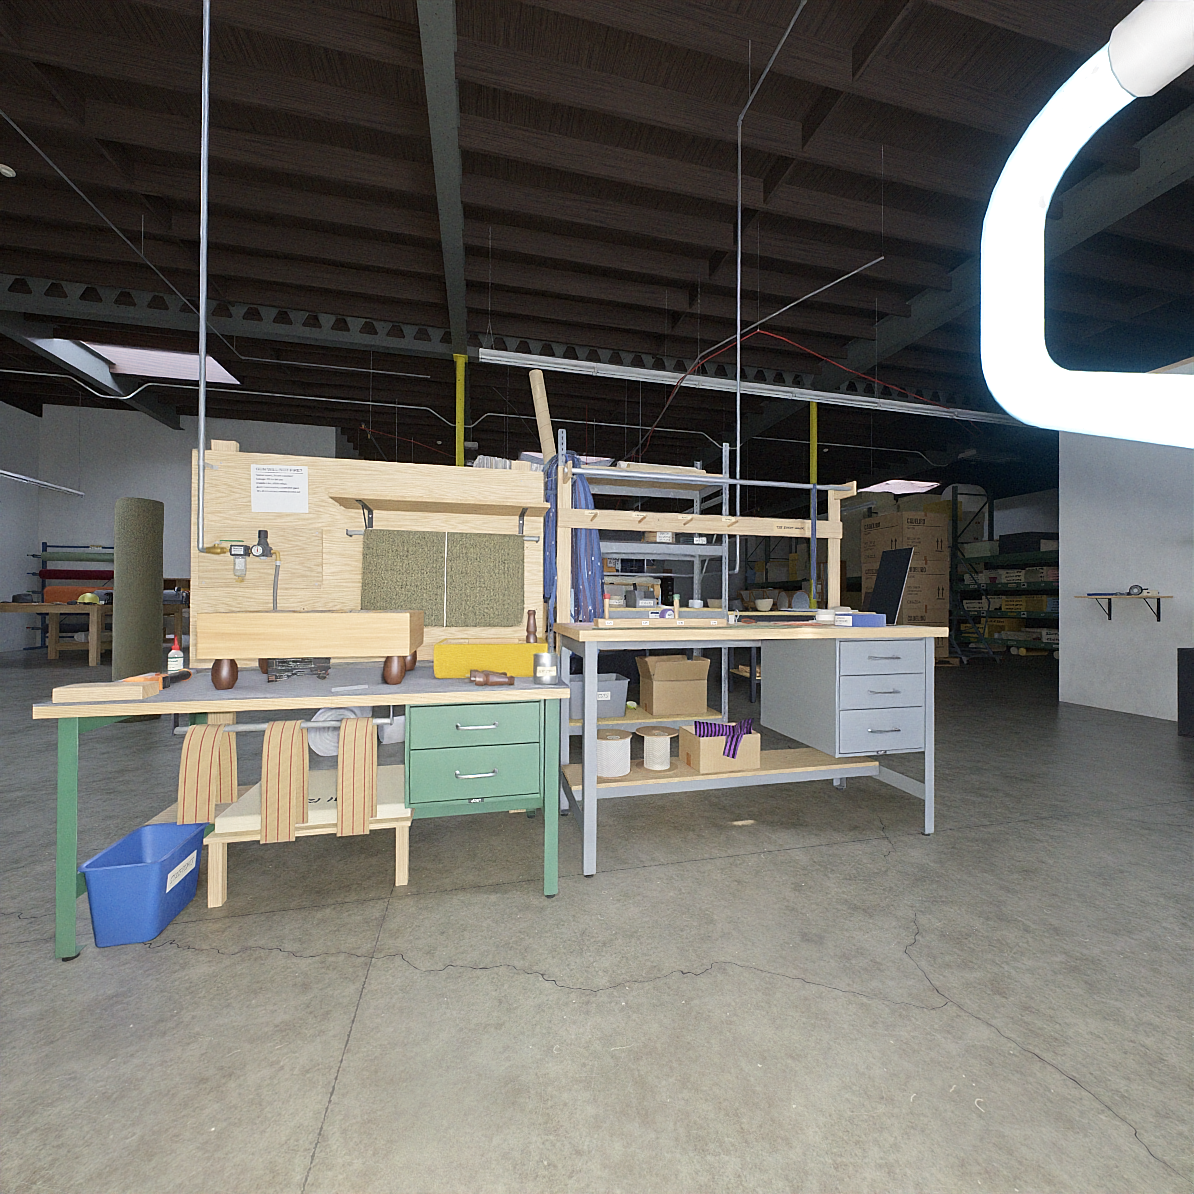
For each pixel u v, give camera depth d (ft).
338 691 5.200
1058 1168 2.992
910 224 17.700
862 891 5.847
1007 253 0.825
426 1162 3.003
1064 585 17.260
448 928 5.144
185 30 12.182
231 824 5.590
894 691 6.948
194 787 4.674
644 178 15.443
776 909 5.495
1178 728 12.871
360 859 6.498
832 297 21.588
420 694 5.230
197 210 17.833
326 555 7.307
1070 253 19.406
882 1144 3.119
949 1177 2.942
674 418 36.981
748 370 28.153
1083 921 5.320
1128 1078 3.562
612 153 15.213
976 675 23.367
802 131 14.401
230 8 11.135
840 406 33.269
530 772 5.604
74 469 33.992
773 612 15.865
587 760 6.084
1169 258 20.003
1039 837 7.224
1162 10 0.628
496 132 14.423
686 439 41.484
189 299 23.029
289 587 7.140
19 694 17.397
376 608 7.151
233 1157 3.024
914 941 4.989
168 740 11.881
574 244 19.009
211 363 29.791
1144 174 14.644
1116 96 0.704
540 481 8.028
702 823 7.613
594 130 14.708
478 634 7.794
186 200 16.230
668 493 13.365
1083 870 6.337
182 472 35.433
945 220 18.050
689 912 5.433
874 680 7.014
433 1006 4.156
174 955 4.731
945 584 27.563
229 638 5.178
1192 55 0.640
